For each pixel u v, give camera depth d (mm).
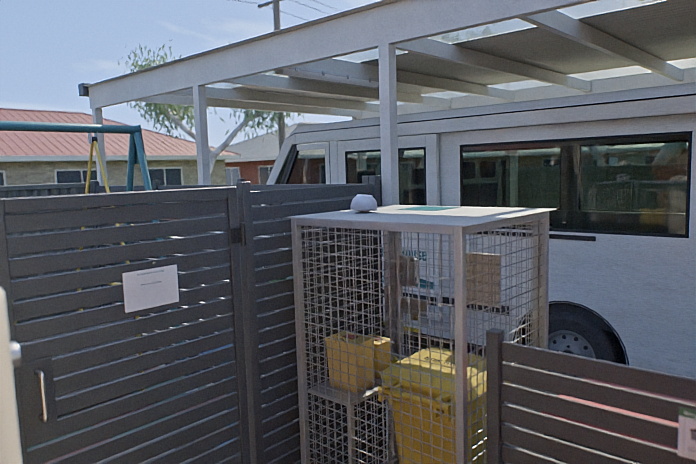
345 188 3173
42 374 1971
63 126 4517
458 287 2111
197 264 2481
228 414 2646
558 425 1892
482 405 2304
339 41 3498
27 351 1984
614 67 5677
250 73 4106
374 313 3189
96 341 2164
